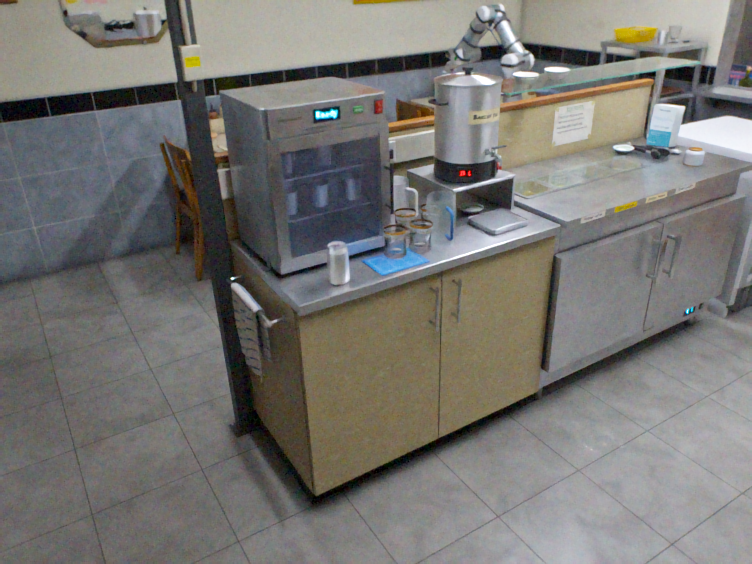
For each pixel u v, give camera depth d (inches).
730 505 86.12
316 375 76.49
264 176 71.68
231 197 84.39
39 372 118.67
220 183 82.80
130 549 82.13
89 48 143.24
